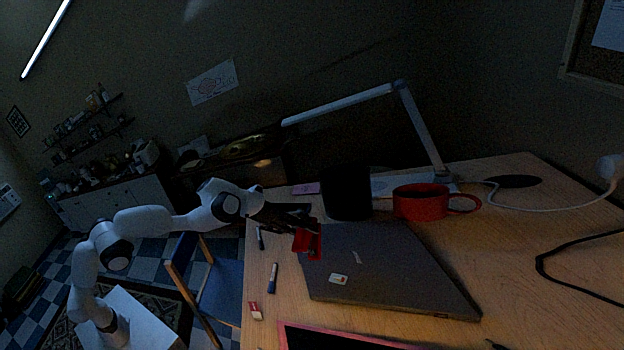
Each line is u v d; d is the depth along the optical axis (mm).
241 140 1482
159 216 582
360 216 658
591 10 404
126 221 587
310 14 1052
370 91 585
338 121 1234
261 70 1278
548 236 442
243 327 635
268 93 1327
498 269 447
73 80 2063
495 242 477
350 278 560
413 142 1128
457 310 426
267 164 1585
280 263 710
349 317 522
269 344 571
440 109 884
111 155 2418
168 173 1926
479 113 709
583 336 349
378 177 720
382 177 712
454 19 722
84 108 2206
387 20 947
